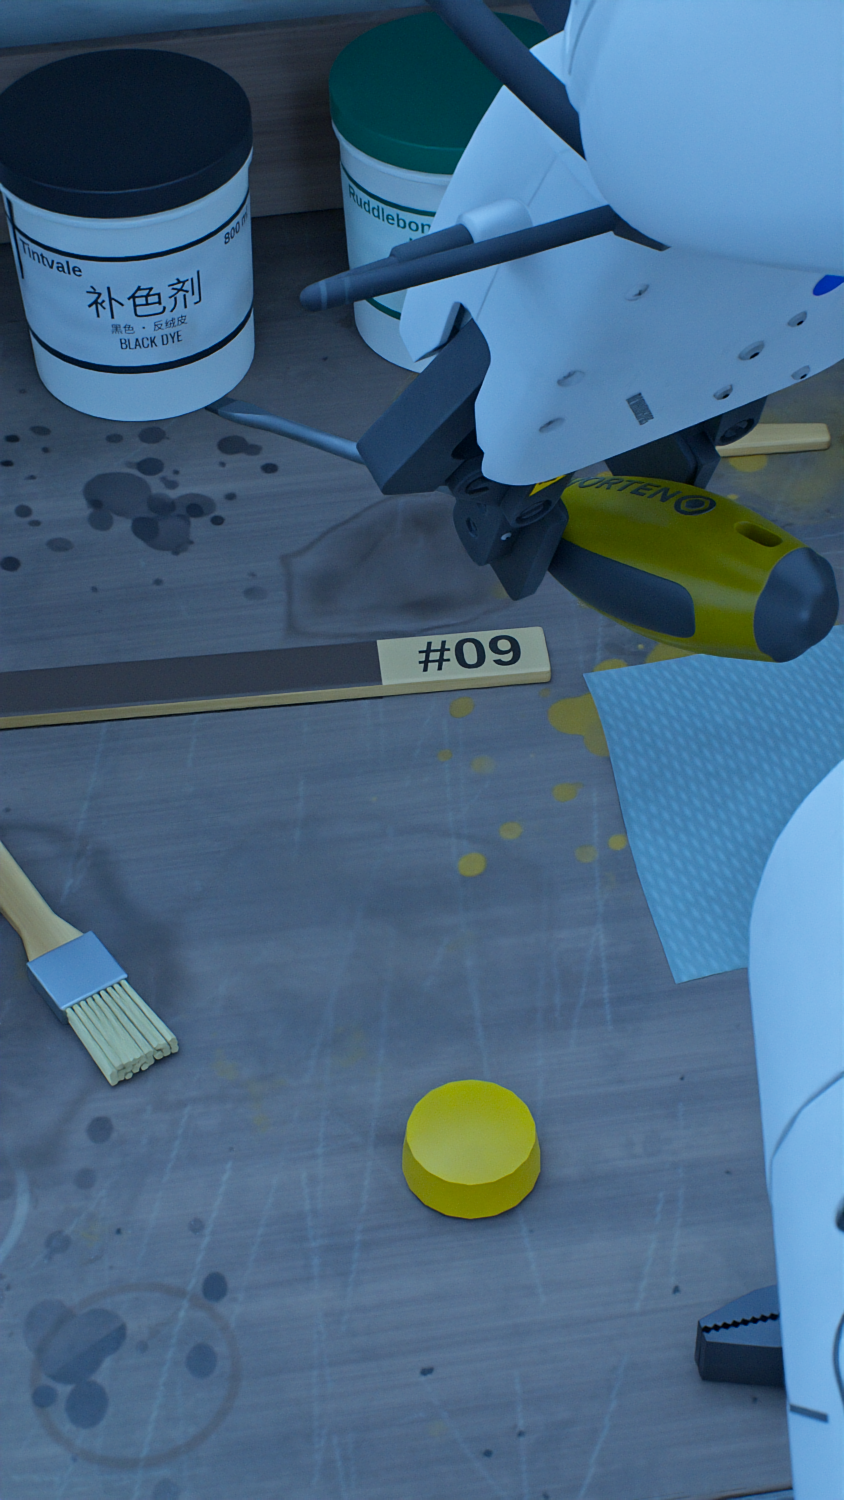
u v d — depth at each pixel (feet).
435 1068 2.895
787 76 1.053
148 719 3.295
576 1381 2.613
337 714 3.293
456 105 3.545
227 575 3.485
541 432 1.731
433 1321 2.666
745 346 1.741
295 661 3.326
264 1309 2.681
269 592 3.459
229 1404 2.604
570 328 1.623
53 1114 2.862
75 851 3.138
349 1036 2.929
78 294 3.563
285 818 3.168
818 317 1.765
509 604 3.432
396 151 3.501
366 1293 2.691
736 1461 2.547
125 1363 2.639
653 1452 2.556
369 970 2.996
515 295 1.642
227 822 3.166
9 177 3.475
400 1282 2.700
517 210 1.594
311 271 3.974
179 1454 2.566
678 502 1.953
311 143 3.992
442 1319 2.667
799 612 1.883
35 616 3.436
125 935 3.042
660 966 2.991
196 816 3.174
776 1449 2.555
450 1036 2.926
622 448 1.831
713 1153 2.805
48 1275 2.715
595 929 3.032
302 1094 2.873
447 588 3.457
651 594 1.936
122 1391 2.617
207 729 3.280
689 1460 2.549
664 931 3.025
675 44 1.059
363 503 3.584
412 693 3.317
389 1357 2.637
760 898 0.881
